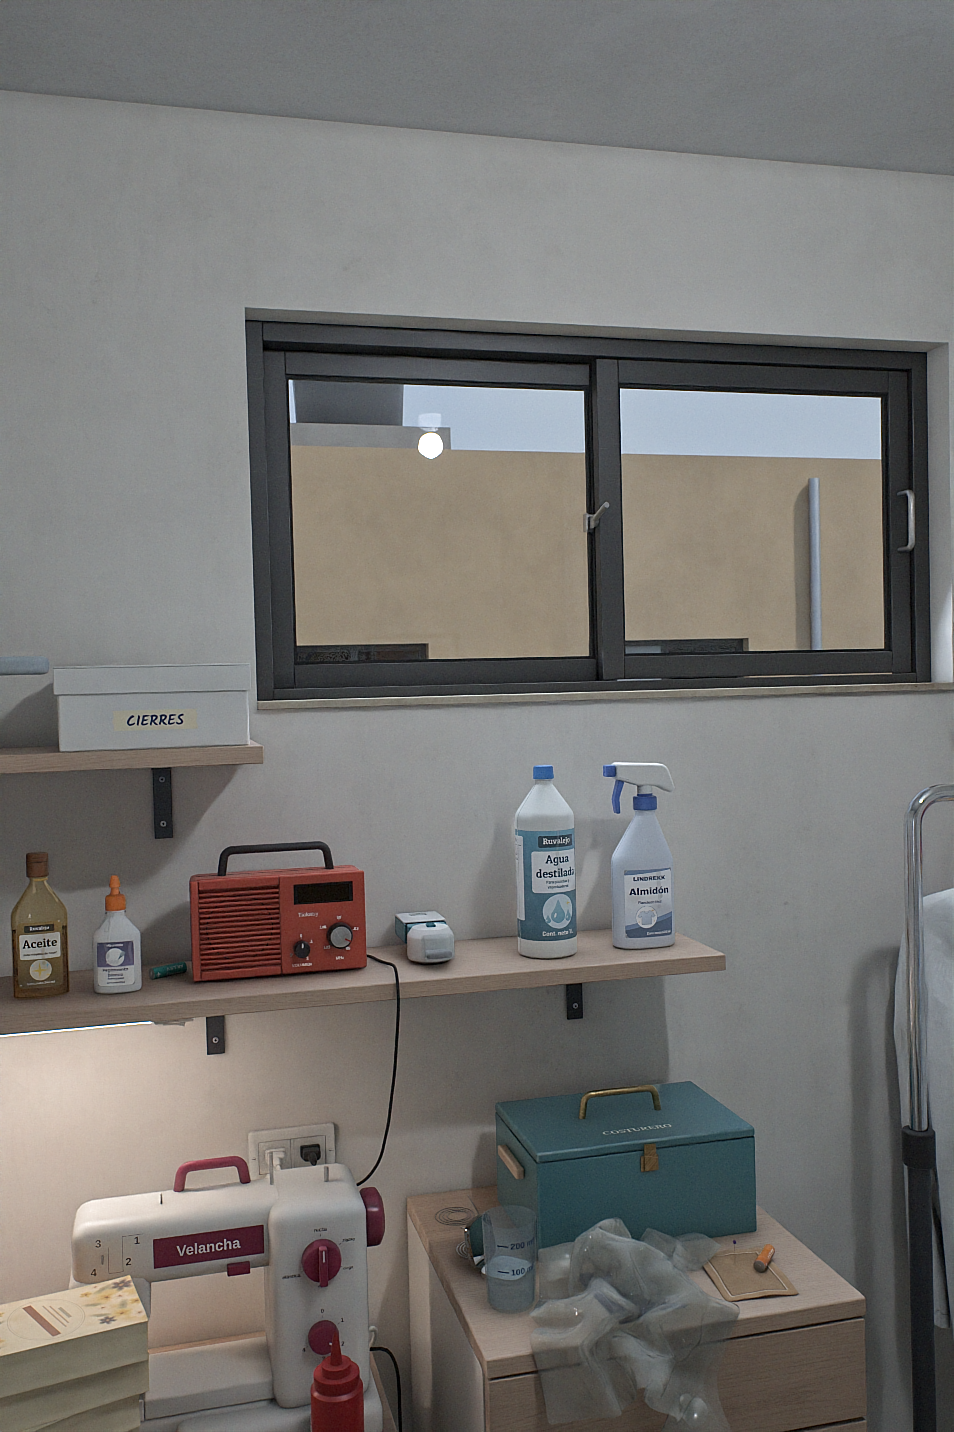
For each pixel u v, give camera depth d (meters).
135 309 1.629
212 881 1.526
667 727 1.829
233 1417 1.406
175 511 1.646
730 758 1.856
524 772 1.775
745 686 1.920
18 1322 1.258
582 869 1.800
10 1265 1.614
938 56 1.559
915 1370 1.607
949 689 1.934
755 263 1.849
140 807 1.643
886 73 1.598
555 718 1.785
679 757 1.835
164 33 1.456
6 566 1.595
